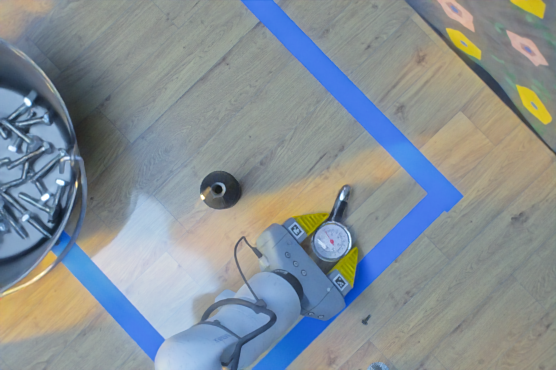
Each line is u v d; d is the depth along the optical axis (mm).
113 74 1287
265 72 1287
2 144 1281
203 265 1282
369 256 1282
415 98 1286
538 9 977
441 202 1283
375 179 1284
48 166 1260
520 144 1285
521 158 1285
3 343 1281
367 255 1282
